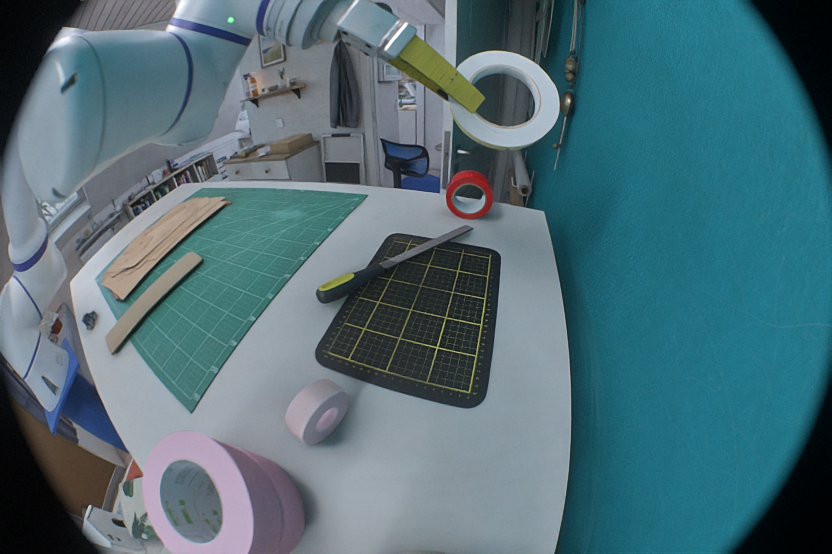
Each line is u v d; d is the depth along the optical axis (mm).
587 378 300
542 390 261
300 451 208
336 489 181
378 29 144
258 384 262
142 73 56
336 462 204
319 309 359
